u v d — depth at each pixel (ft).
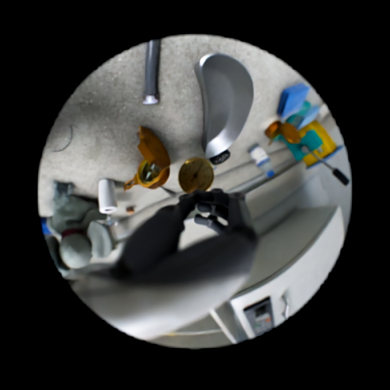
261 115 0.553
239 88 0.286
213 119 0.506
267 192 1.412
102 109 0.196
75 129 0.171
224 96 0.356
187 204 0.308
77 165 0.310
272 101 0.406
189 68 0.192
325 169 1.090
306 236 0.598
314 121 0.648
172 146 0.629
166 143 0.578
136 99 0.245
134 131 0.387
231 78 0.247
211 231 1.424
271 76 0.212
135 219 1.732
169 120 0.424
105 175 0.534
